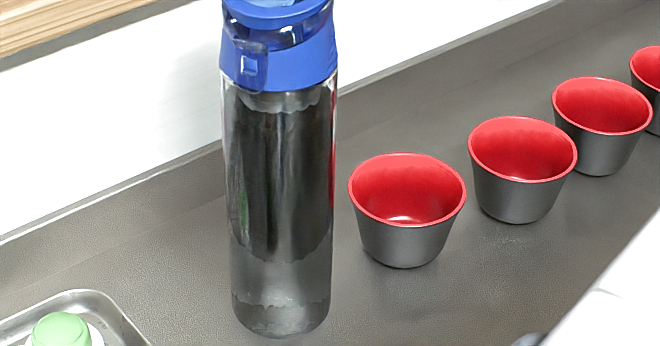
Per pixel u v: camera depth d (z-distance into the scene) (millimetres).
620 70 1000
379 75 888
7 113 672
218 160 811
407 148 891
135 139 758
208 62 765
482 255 787
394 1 863
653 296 284
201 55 757
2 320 720
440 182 782
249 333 719
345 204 831
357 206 737
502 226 814
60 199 740
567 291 757
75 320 690
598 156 837
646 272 293
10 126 678
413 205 803
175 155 792
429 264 778
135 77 728
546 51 1023
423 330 725
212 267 770
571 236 806
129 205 774
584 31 1058
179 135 784
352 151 886
